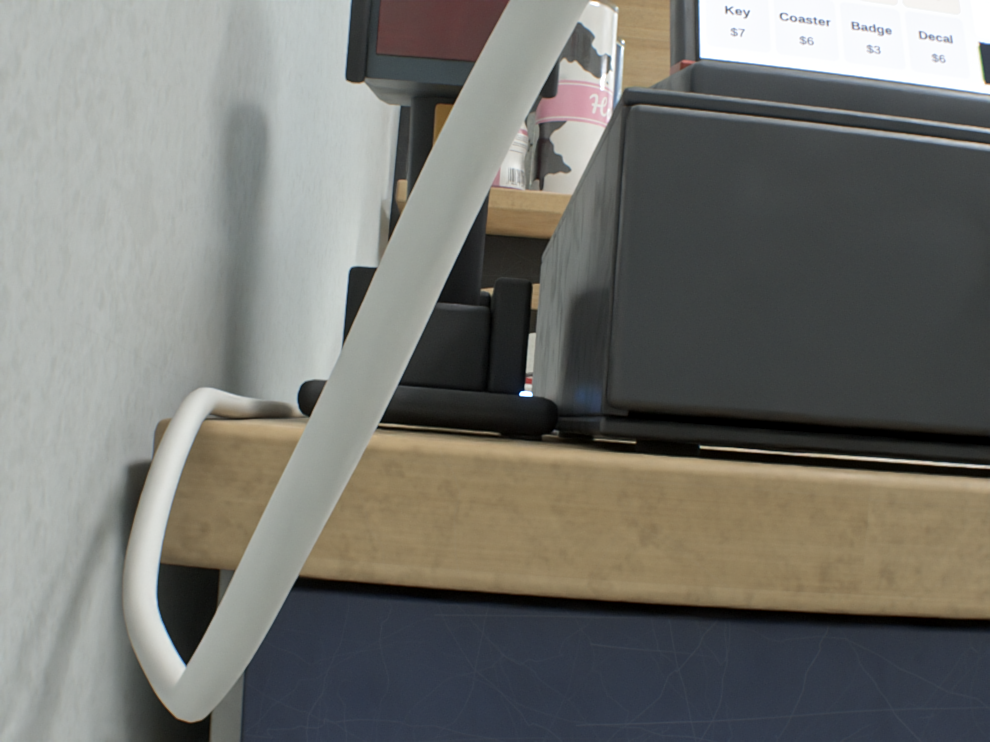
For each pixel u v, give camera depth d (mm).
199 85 353
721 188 330
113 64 267
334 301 766
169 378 350
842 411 329
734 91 374
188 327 369
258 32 435
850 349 329
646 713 317
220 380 425
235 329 446
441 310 467
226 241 415
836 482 310
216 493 305
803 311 329
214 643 158
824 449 340
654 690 317
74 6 236
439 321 466
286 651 314
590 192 422
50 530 251
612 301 340
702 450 552
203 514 304
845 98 375
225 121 395
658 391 327
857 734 318
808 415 329
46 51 223
